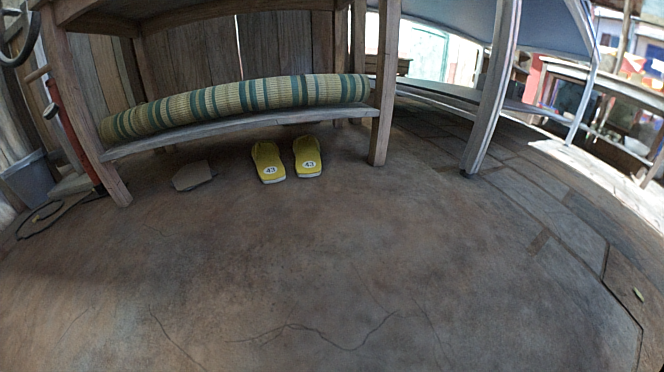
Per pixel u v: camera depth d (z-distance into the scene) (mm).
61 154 465
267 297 227
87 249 230
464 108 447
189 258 270
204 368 132
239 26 565
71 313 110
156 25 400
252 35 601
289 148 656
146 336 142
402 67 1646
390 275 254
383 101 424
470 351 138
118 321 143
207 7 435
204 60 597
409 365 143
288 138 742
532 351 103
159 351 132
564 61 747
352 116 427
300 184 466
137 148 312
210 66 619
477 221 329
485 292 200
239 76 681
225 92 347
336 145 670
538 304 152
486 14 715
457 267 248
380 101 426
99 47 369
